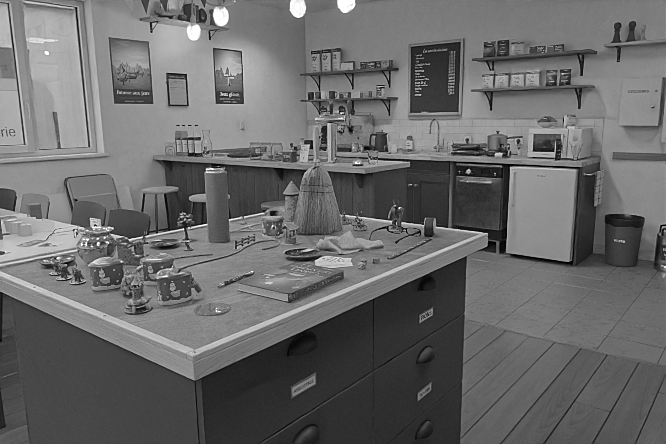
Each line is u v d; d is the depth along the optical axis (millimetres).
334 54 6614
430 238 1851
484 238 1886
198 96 5848
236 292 1318
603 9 4868
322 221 1938
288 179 4533
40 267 1563
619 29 4740
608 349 3101
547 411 2464
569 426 2344
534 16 5241
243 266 1547
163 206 5659
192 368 957
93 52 4944
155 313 1183
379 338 1521
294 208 2166
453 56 5795
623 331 3354
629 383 2710
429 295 1726
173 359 991
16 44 4512
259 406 1172
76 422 1419
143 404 1185
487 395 2611
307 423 1309
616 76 4886
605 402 2534
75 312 1211
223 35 6016
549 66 5227
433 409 1839
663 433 2284
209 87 5946
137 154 5364
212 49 5922
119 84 5138
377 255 1651
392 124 6407
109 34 5011
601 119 5010
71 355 1374
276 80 6716
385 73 6367
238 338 1030
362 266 1498
